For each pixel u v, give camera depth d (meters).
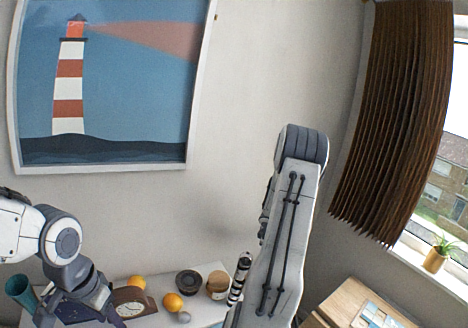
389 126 0.624
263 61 0.518
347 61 0.728
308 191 0.260
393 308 0.517
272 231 0.245
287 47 0.539
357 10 0.646
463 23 0.281
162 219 0.544
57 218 0.140
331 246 0.995
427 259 0.506
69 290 0.141
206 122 0.505
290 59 0.564
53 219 0.134
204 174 0.564
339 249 0.945
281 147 0.287
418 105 0.536
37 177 0.306
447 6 0.267
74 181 0.368
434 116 0.464
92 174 0.390
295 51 0.561
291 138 0.281
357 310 0.541
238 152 0.598
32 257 0.333
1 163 0.235
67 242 0.144
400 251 0.632
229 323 0.215
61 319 0.282
